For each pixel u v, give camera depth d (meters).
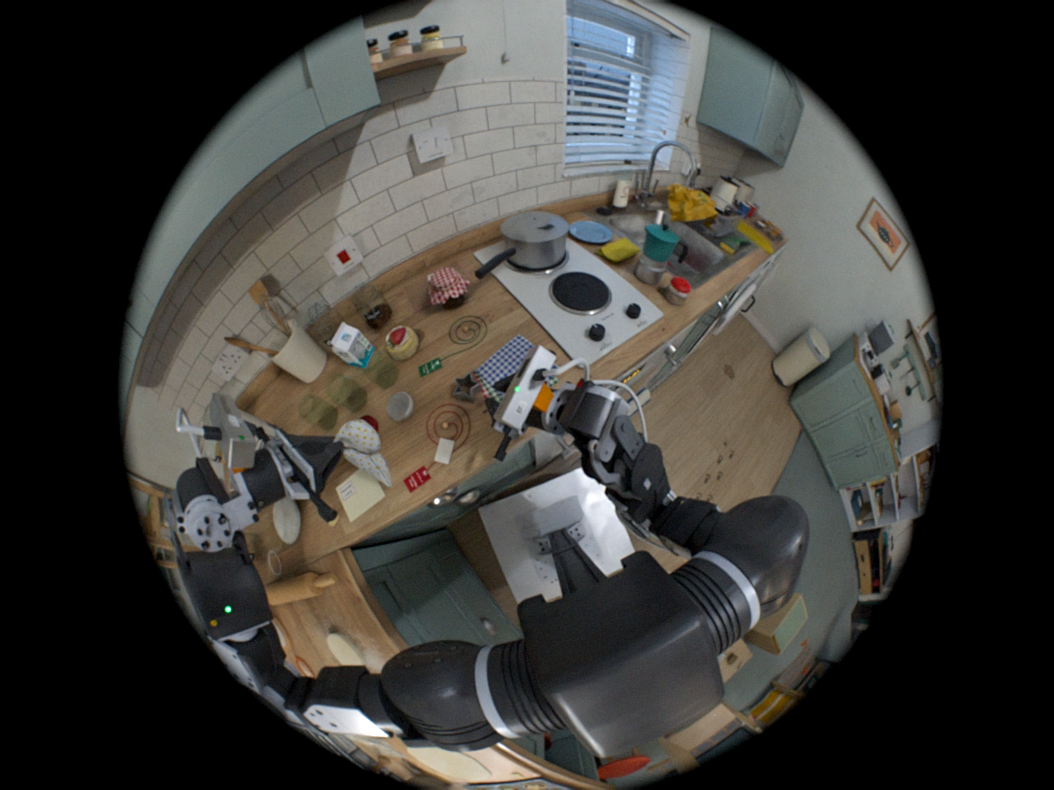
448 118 0.335
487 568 1.086
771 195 0.852
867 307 0.522
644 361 0.574
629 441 0.241
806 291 1.031
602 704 0.055
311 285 0.473
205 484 0.068
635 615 0.105
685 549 0.204
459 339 0.557
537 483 1.274
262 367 0.496
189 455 0.312
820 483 1.039
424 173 0.440
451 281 0.522
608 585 0.168
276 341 0.439
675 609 0.091
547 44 0.191
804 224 0.748
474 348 0.544
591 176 0.696
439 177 0.472
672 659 0.065
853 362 0.647
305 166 0.232
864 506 0.657
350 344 0.471
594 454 0.238
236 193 0.075
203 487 0.064
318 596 0.300
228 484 0.387
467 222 0.642
